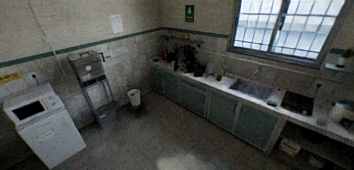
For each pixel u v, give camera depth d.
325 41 1.681
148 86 3.613
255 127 1.994
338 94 1.693
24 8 1.710
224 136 2.395
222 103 2.238
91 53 2.168
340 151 1.636
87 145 2.377
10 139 2.008
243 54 2.272
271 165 1.956
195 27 2.722
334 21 1.576
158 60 3.179
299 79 1.900
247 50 2.307
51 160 1.985
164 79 3.106
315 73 1.764
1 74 1.746
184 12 2.763
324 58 1.714
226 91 2.087
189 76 2.539
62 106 1.974
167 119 2.796
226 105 2.198
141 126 2.675
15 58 1.791
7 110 1.571
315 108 1.698
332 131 1.412
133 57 3.016
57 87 2.209
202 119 2.750
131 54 2.958
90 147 2.341
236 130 2.254
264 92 2.165
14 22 1.690
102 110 2.371
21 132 1.643
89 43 2.326
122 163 2.084
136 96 2.744
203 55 2.838
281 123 1.742
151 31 3.126
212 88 2.235
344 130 1.415
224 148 2.208
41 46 1.929
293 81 1.956
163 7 3.089
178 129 2.570
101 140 2.449
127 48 2.848
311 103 1.682
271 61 2.047
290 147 1.938
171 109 3.042
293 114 1.633
